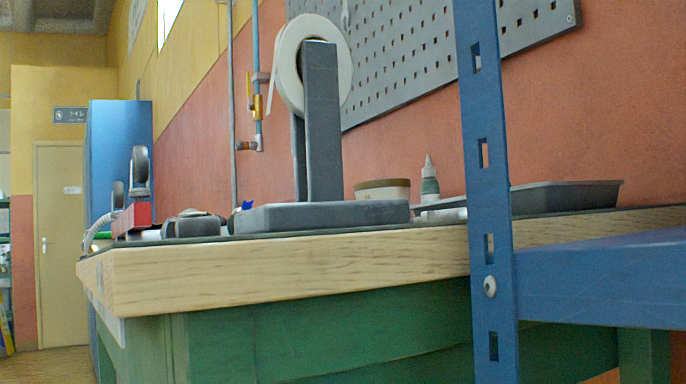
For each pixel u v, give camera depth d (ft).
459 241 1.398
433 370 1.723
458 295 1.572
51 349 20.588
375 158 4.370
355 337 1.400
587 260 0.966
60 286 21.141
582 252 0.976
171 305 1.041
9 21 25.756
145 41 15.476
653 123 2.278
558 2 2.667
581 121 2.636
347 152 4.771
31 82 21.021
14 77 20.682
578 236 1.634
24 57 26.805
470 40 1.220
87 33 28.489
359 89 4.458
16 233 20.381
